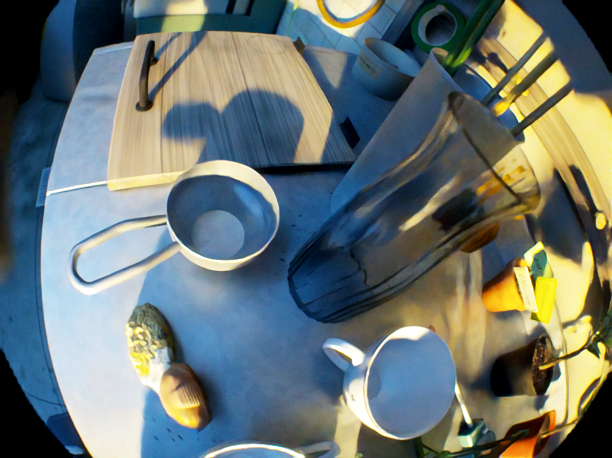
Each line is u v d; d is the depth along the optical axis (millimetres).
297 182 318
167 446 149
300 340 238
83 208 212
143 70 242
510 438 108
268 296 247
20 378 407
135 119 258
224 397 191
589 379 206
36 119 978
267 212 251
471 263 367
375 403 218
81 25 740
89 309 177
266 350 223
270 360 220
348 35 698
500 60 327
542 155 336
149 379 152
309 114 356
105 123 260
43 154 943
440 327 296
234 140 292
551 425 197
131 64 294
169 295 214
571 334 285
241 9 971
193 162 262
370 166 242
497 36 343
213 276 237
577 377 243
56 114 1059
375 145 236
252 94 338
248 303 237
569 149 260
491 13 142
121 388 159
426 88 172
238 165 238
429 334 201
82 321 170
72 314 167
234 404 191
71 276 134
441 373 199
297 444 188
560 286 320
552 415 207
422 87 176
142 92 248
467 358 289
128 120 255
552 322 306
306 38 897
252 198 259
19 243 725
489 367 294
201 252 240
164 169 246
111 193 231
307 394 215
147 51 259
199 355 201
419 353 217
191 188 238
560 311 316
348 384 188
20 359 485
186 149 266
